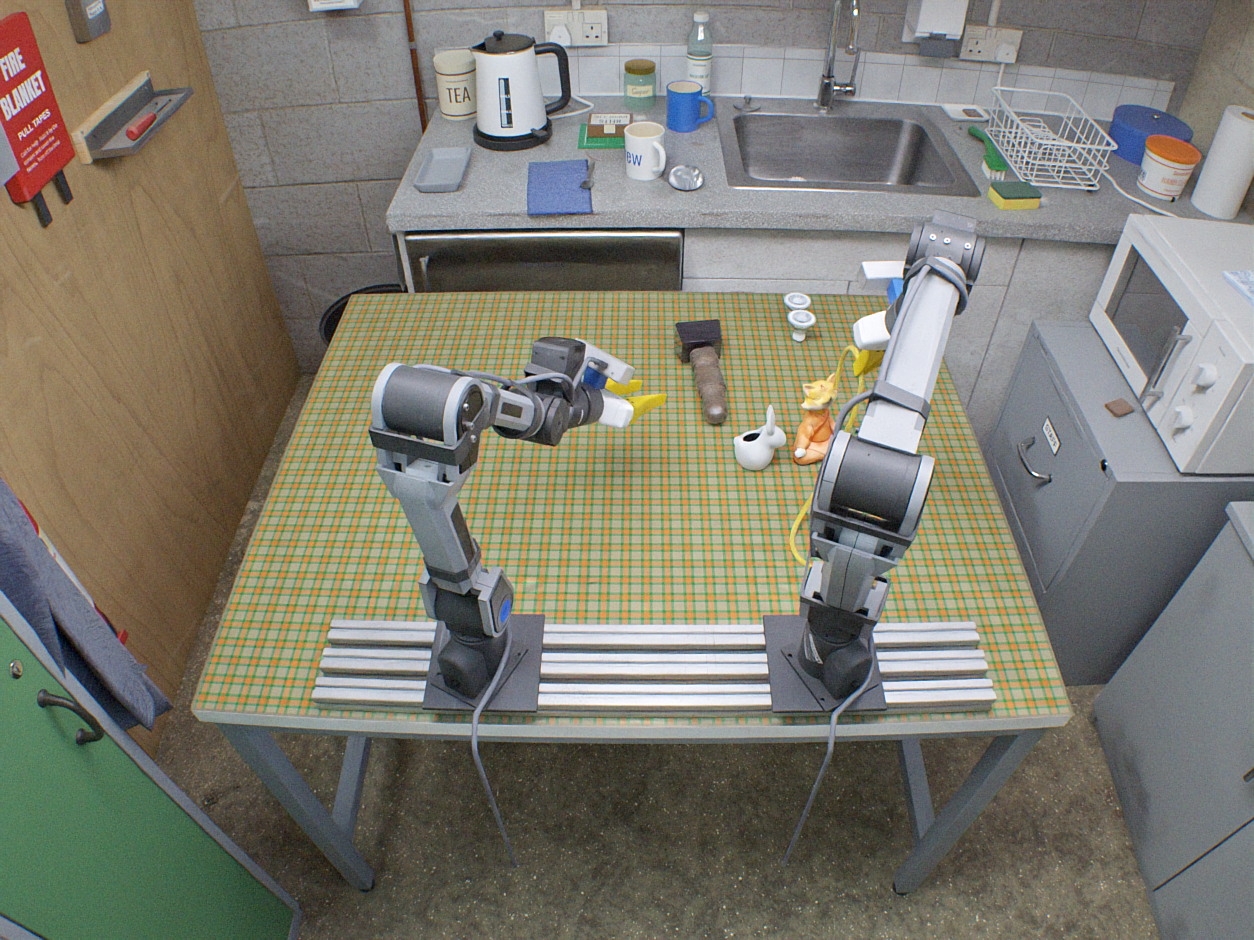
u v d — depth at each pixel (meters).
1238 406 1.269
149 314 1.756
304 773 1.744
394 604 1.127
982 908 1.553
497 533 1.216
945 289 0.769
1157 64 1.931
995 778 1.169
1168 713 1.493
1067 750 1.788
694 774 1.766
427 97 2.034
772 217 1.635
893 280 0.957
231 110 2.028
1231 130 1.573
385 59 1.957
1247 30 1.699
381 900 1.562
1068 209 1.676
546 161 1.771
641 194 1.666
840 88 1.941
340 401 1.414
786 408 1.407
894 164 2.038
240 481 2.241
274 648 1.074
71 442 1.483
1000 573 1.170
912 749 1.572
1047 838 1.648
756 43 1.946
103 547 1.591
